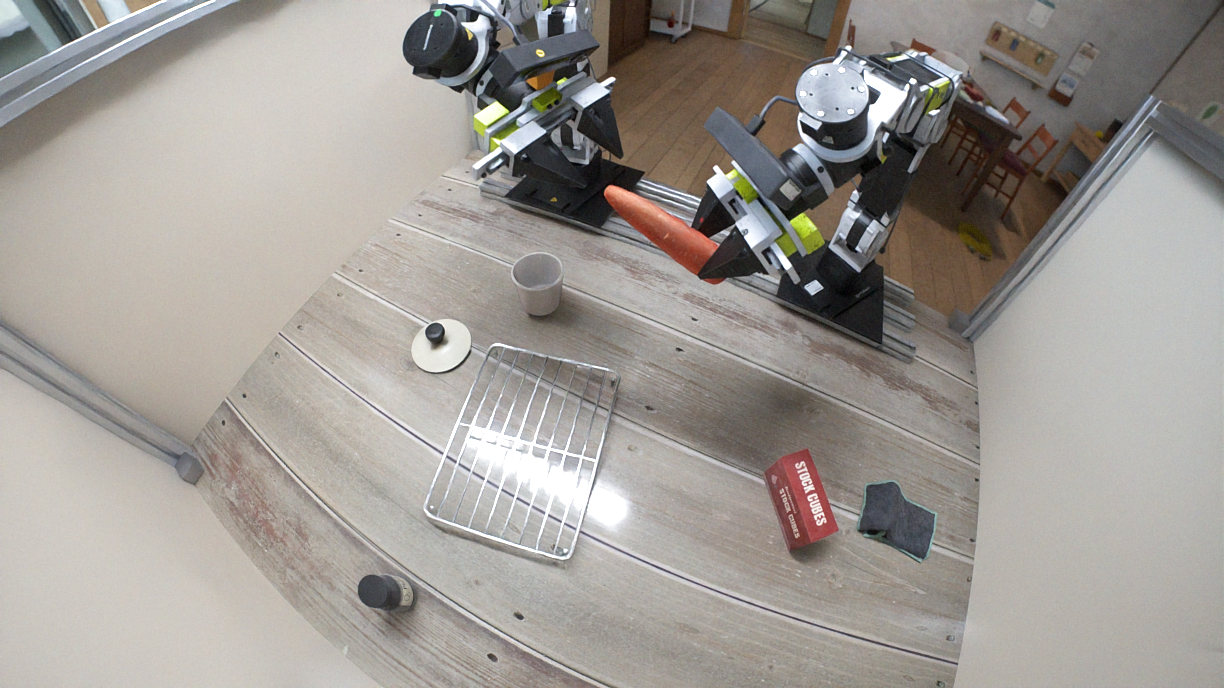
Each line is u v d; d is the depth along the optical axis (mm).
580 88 405
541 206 855
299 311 737
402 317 732
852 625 438
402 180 877
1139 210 302
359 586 394
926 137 436
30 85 175
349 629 426
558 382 665
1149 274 279
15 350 229
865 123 273
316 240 721
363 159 745
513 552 514
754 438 614
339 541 498
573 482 548
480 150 1058
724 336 722
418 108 813
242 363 637
